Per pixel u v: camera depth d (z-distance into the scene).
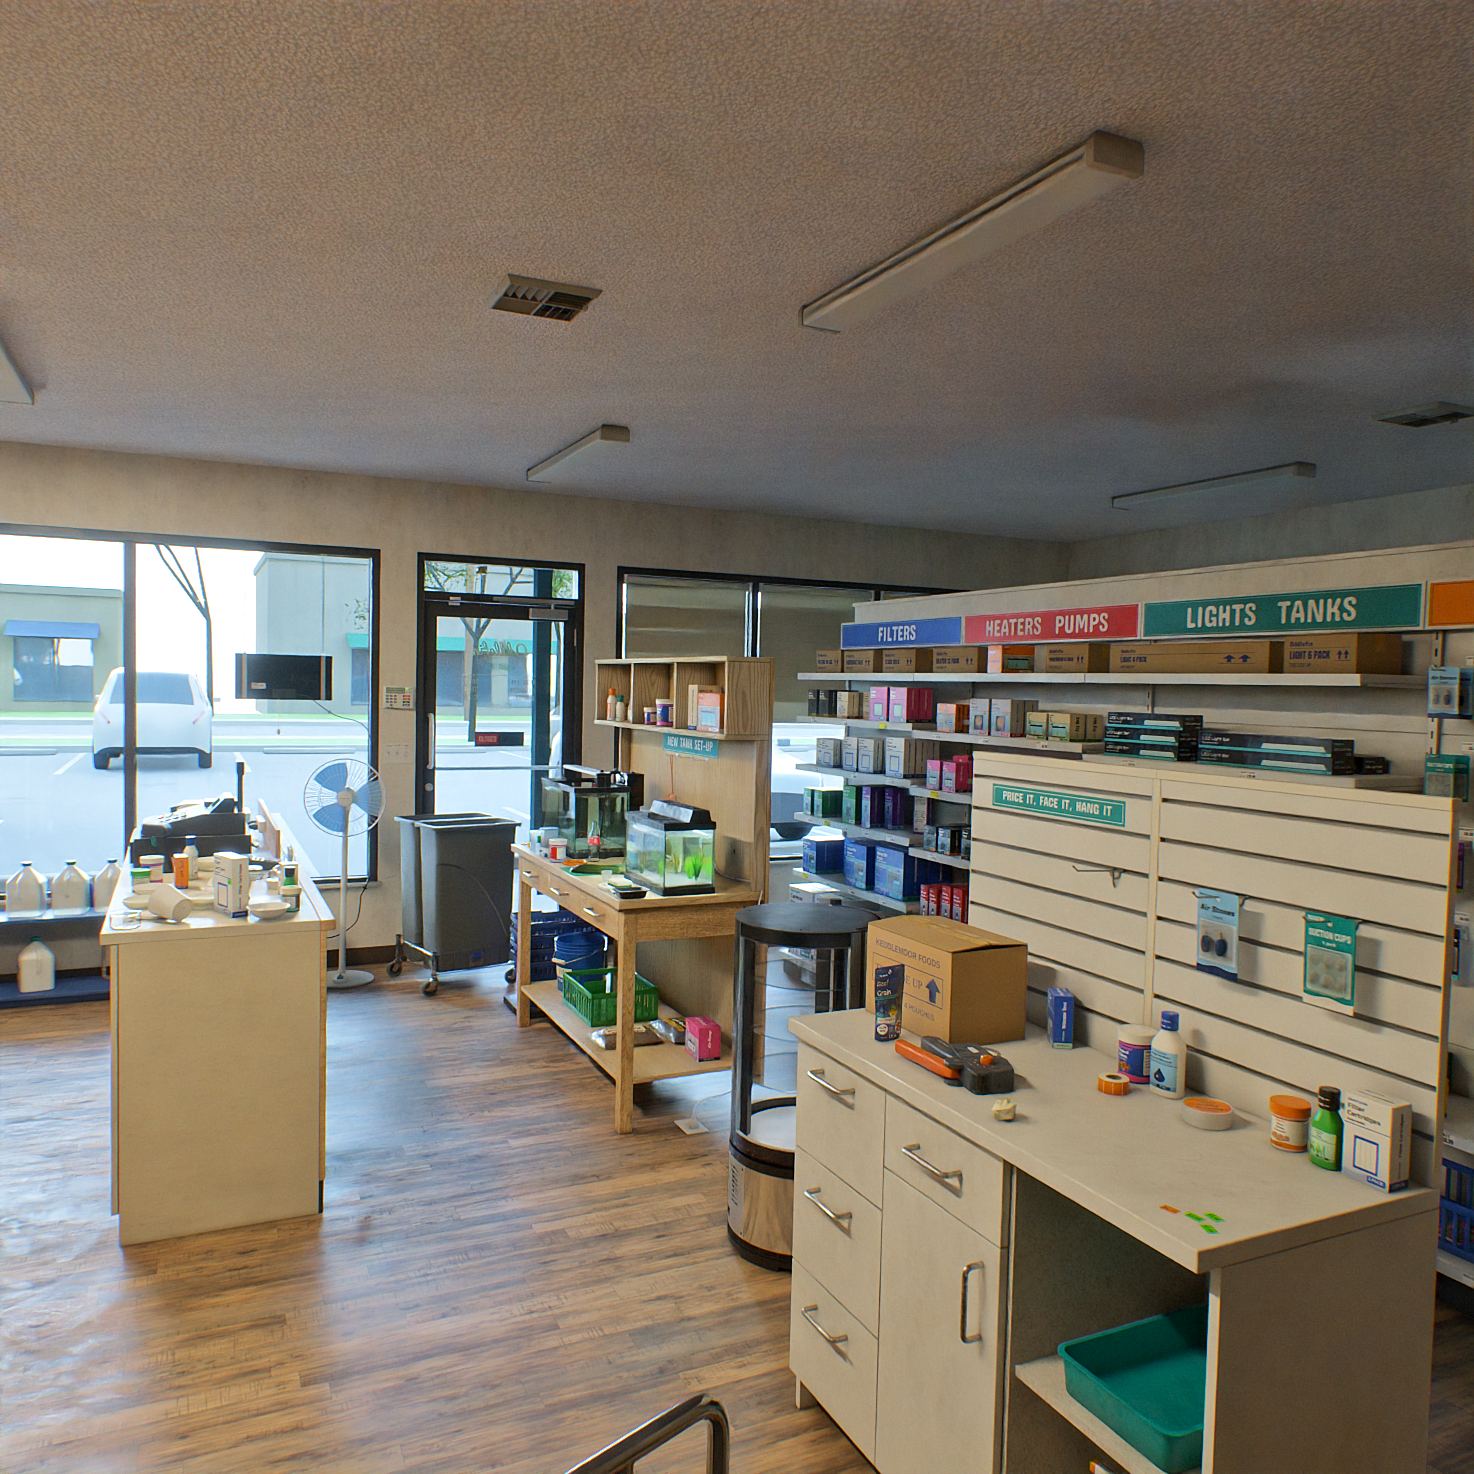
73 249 3.053
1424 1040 1.741
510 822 6.232
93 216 2.828
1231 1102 2.063
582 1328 2.905
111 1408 2.547
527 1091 4.569
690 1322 2.944
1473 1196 3.401
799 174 2.506
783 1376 2.723
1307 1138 1.866
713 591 7.388
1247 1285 1.565
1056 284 3.145
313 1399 2.595
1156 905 2.222
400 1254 3.256
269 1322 2.899
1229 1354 1.557
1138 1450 1.723
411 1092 4.529
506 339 3.771
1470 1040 3.409
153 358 4.099
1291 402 4.344
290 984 3.425
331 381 4.362
